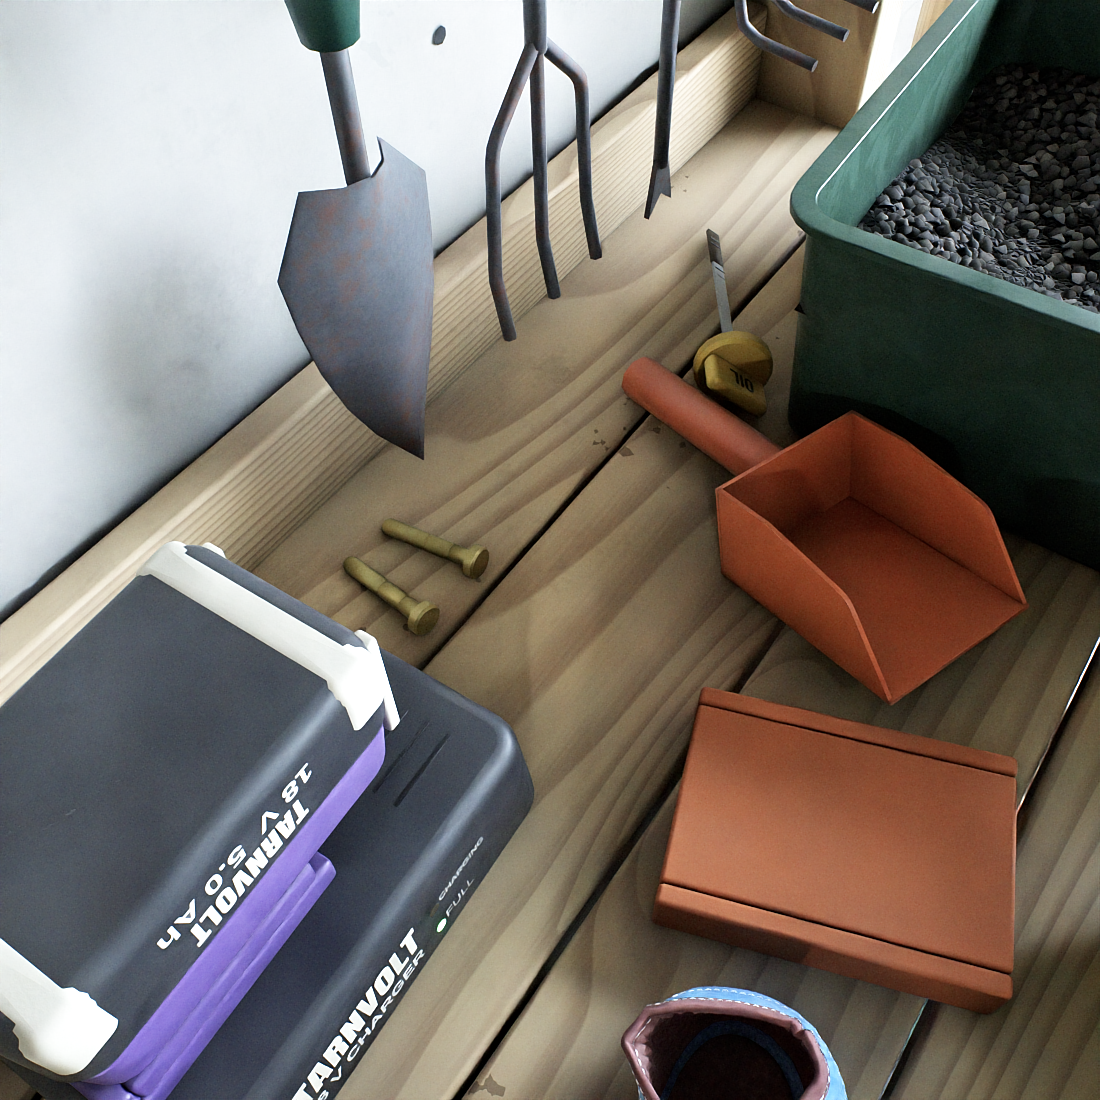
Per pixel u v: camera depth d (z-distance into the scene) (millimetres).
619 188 584
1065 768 405
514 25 485
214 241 396
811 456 453
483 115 497
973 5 492
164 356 402
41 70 310
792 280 576
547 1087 344
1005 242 491
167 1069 286
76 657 281
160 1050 277
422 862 334
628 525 479
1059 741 414
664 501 487
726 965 365
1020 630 442
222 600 290
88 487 401
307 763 272
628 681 432
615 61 572
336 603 458
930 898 354
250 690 274
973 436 438
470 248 504
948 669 432
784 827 369
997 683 428
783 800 375
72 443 385
